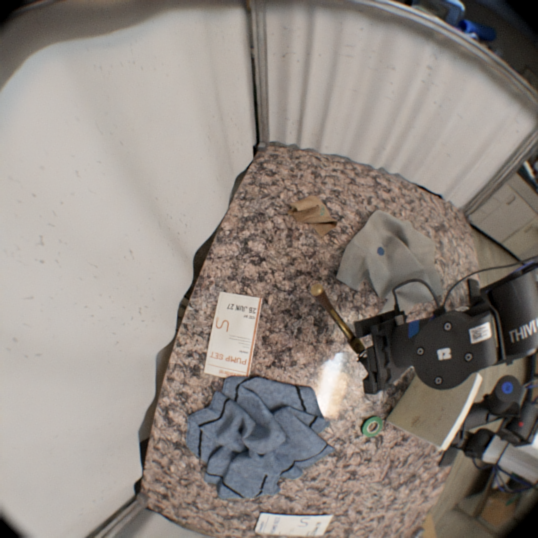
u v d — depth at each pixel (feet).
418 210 1.852
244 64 1.123
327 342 1.419
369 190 1.944
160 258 1.121
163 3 0.263
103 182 0.569
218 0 0.470
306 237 1.741
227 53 0.923
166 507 0.810
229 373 1.319
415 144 1.586
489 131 0.831
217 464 1.010
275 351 1.412
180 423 1.201
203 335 1.467
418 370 0.375
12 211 0.245
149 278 1.106
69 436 0.440
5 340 0.246
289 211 1.764
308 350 1.405
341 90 1.356
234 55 0.981
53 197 0.399
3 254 0.238
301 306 1.527
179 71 0.655
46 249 0.409
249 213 1.851
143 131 0.715
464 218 1.829
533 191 1.779
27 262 0.335
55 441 0.344
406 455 0.962
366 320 0.731
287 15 0.752
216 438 1.062
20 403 0.229
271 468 0.992
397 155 1.794
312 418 1.144
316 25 0.786
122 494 0.695
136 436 1.096
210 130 1.187
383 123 1.527
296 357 1.390
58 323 0.509
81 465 0.438
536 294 0.202
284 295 1.563
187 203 1.329
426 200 1.914
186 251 1.544
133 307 0.969
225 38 0.796
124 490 0.735
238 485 0.931
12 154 0.186
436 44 0.493
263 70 1.273
